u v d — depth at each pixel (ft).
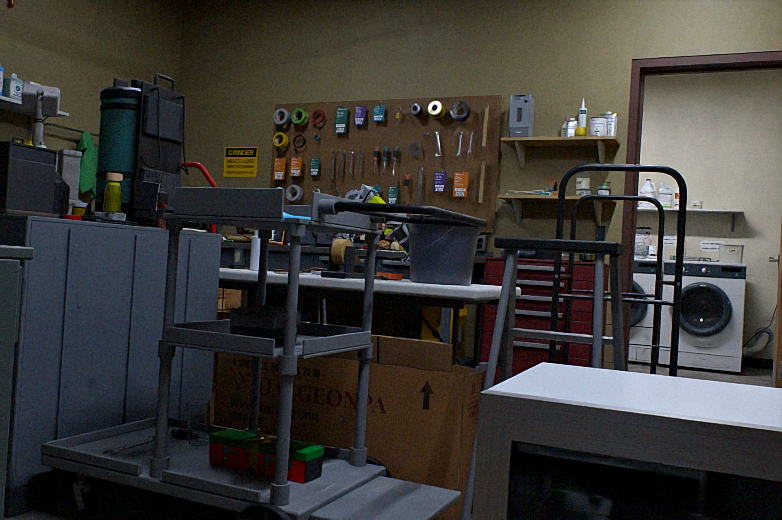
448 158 16.802
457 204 16.674
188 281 9.115
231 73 19.535
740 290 21.299
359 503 6.289
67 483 7.591
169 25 19.841
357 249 14.985
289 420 6.011
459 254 9.043
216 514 7.419
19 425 7.050
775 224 23.403
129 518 7.165
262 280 7.817
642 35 15.196
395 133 17.380
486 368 7.777
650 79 25.132
